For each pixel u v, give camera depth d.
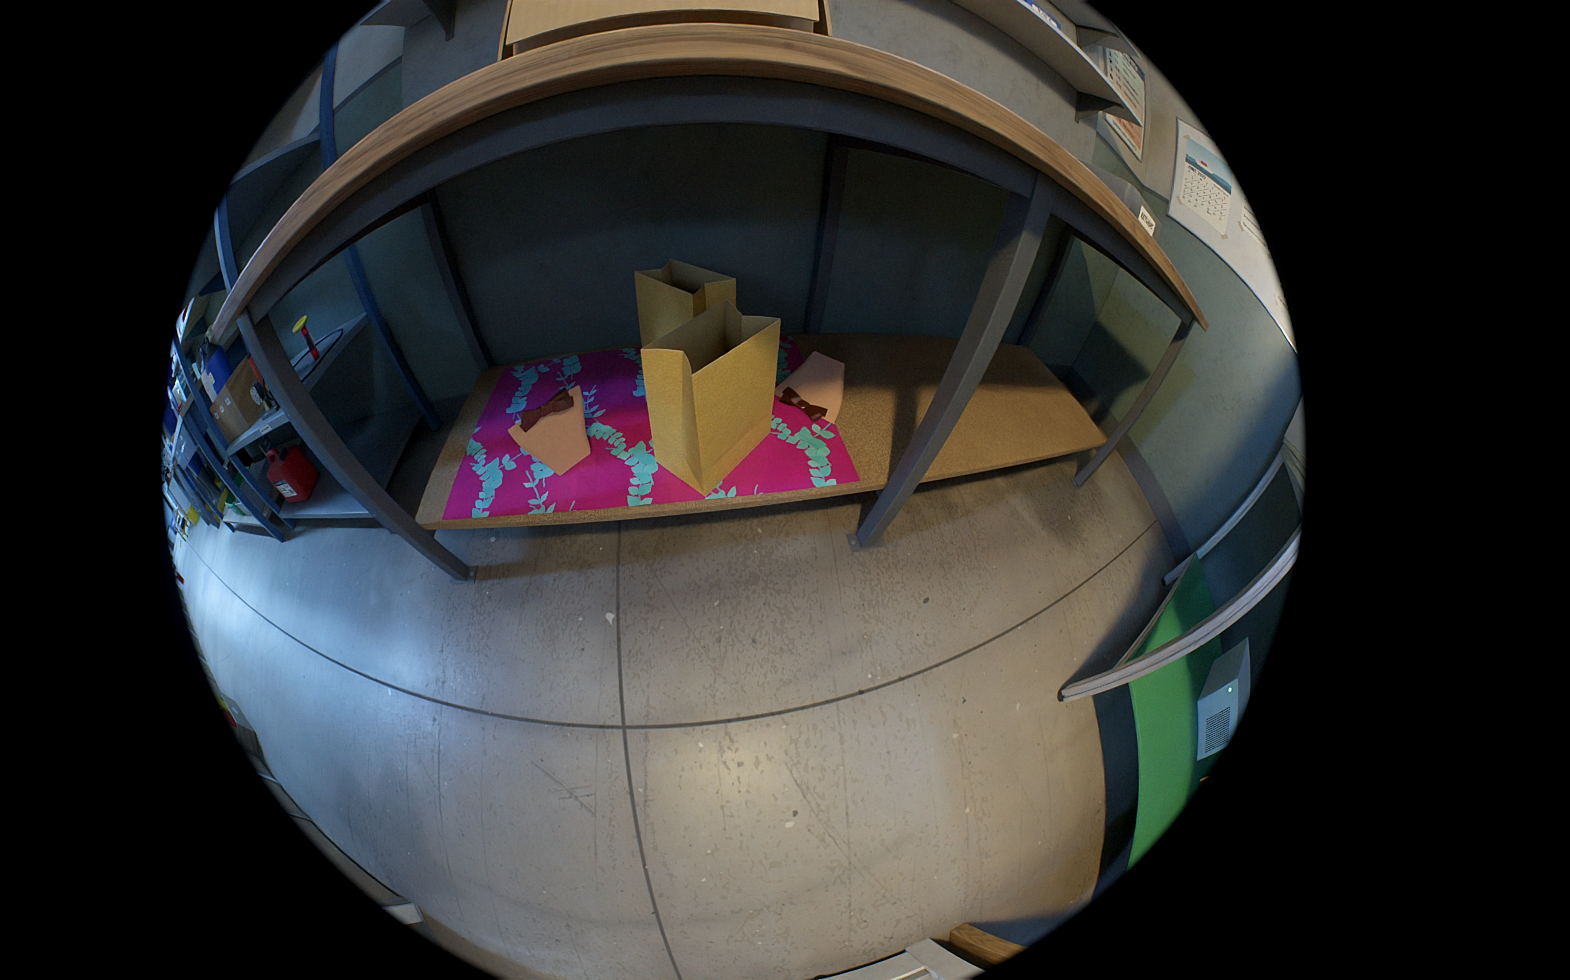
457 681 0.531
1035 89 0.341
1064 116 0.372
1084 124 0.354
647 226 0.754
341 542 0.687
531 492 0.632
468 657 0.576
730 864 0.343
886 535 0.832
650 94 0.156
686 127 0.571
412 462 0.940
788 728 0.547
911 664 0.617
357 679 0.429
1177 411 0.648
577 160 0.581
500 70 0.084
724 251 0.840
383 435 0.865
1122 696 0.397
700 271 0.709
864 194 0.736
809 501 0.898
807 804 0.435
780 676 0.619
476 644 0.601
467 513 0.589
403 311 0.713
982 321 0.356
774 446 0.723
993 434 0.771
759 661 0.640
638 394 0.822
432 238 0.564
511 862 0.257
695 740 0.529
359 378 0.805
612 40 0.092
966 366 0.404
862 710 0.562
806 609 0.714
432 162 0.139
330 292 0.526
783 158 0.656
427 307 0.739
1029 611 0.659
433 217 0.524
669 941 0.174
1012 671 0.565
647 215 0.731
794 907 0.256
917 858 0.302
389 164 0.111
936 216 0.778
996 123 0.131
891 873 0.288
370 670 0.465
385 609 0.594
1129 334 0.876
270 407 0.335
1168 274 0.192
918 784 0.433
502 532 0.802
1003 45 0.253
